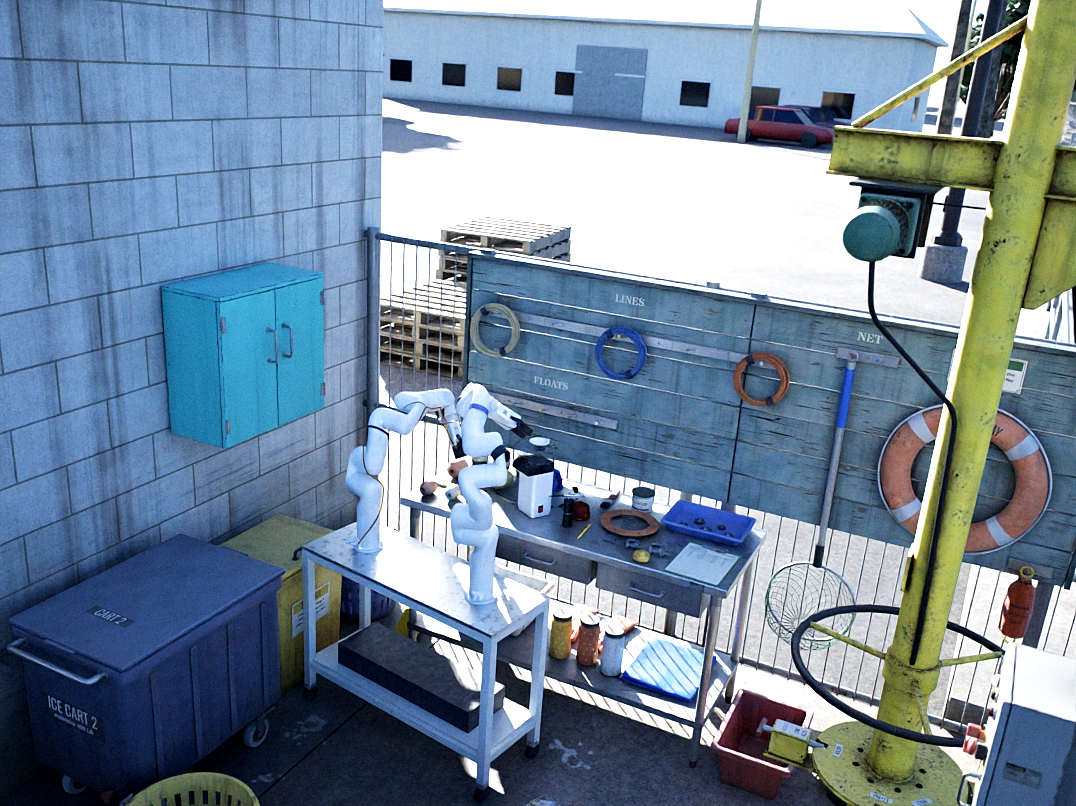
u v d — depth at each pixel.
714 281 4.249
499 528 4.186
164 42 3.652
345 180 4.769
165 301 3.871
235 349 3.876
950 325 3.866
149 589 3.668
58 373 3.540
